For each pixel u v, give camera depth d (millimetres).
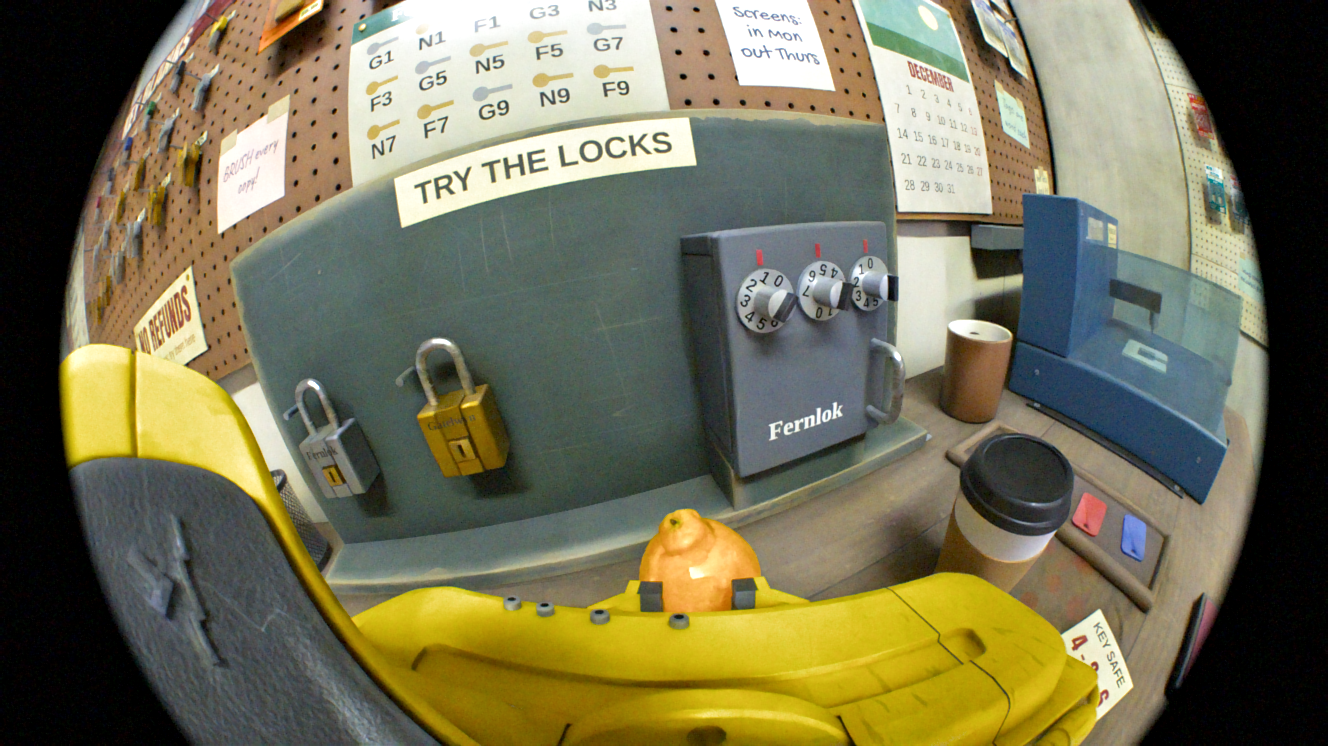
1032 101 328
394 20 155
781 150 231
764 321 190
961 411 311
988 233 358
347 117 180
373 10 142
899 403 204
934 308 414
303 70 140
